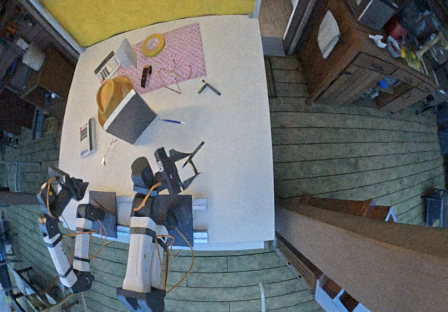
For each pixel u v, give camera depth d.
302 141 1.580
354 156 1.563
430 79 0.725
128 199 0.691
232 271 1.427
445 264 0.062
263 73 0.810
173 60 0.757
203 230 0.713
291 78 1.666
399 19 0.584
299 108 1.623
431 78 0.729
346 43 0.859
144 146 0.763
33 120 1.483
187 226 0.674
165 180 0.446
